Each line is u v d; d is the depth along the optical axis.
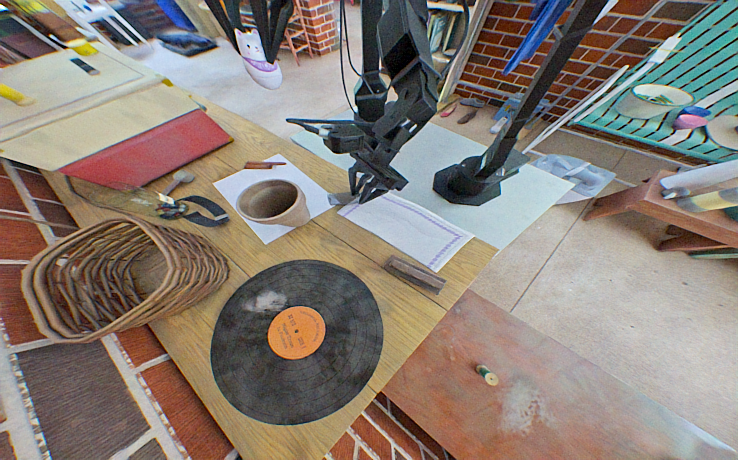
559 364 0.406
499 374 0.404
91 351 0.216
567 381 0.393
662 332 0.811
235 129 0.481
